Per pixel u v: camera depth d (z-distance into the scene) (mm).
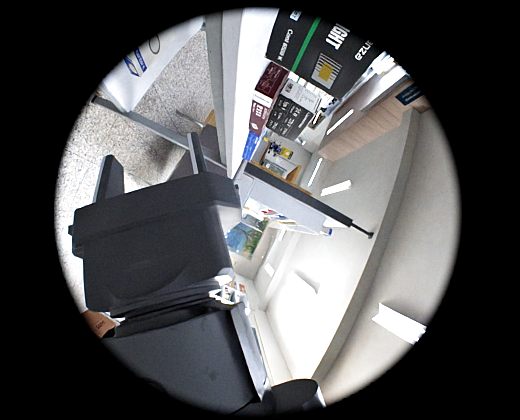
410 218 2123
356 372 1736
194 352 62
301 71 267
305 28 202
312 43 219
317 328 2772
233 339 75
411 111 2547
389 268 2103
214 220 104
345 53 212
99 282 82
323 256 3665
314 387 82
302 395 78
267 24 193
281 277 5123
